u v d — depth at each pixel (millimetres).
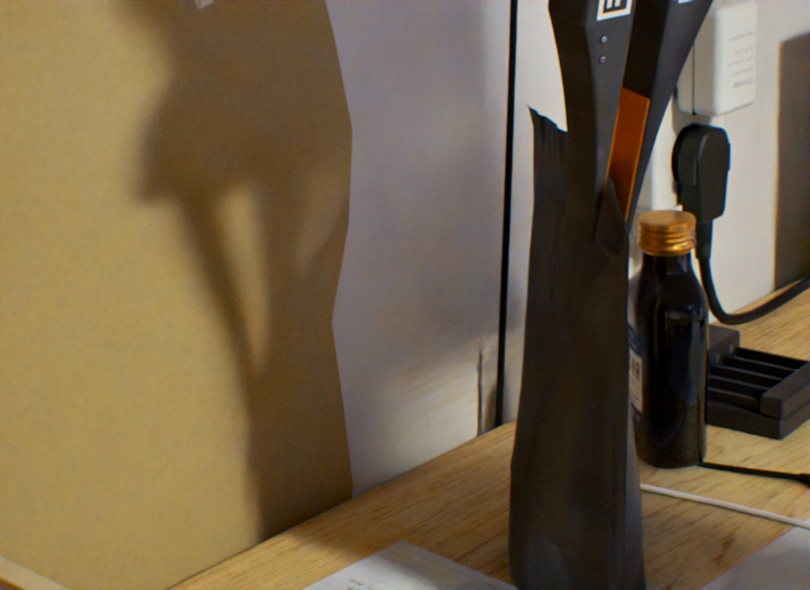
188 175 962
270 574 991
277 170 1007
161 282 964
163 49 934
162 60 935
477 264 1144
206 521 1021
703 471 1086
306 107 1013
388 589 970
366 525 1039
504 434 1146
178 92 947
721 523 1024
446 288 1128
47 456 932
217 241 986
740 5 1156
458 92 1100
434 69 1082
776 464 1091
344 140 1039
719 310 1247
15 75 874
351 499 1071
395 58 1056
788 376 1145
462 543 1015
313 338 1053
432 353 1130
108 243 933
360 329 1080
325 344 1061
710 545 1001
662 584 964
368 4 1032
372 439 1106
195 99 956
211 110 965
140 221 945
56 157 900
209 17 952
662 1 802
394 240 1086
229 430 1020
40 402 922
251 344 1019
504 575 979
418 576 982
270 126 997
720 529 1018
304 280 1038
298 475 1066
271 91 992
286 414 1049
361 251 1068
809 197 1410
